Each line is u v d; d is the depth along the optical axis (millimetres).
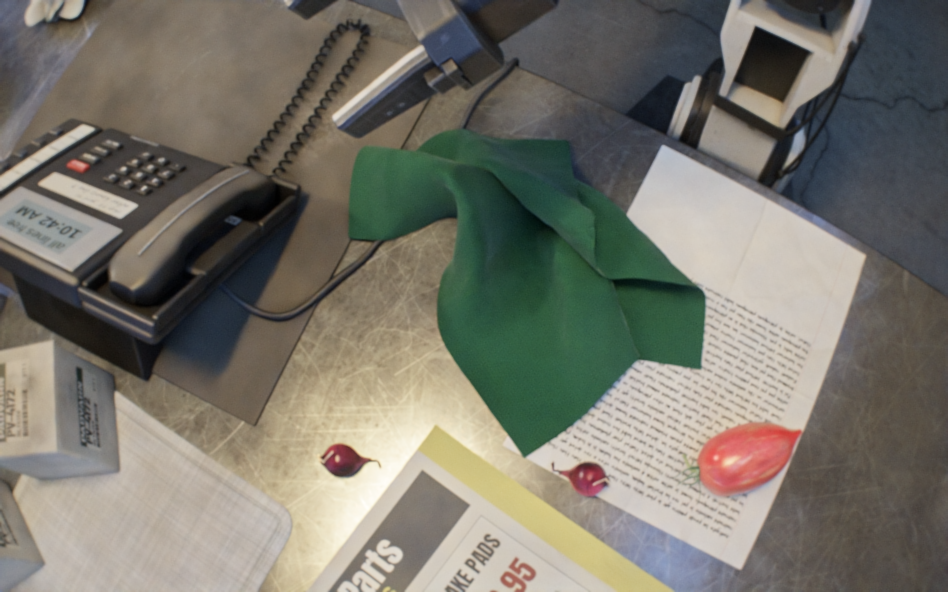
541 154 648
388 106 368
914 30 1903
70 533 563
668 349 595
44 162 589
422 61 347
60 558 556
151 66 703
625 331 589
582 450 575
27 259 489
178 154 633
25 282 575
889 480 554
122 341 568
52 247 498
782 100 976
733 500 557
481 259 585
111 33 723
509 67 675
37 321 615
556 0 353
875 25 1901
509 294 610
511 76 681
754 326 599
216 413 595
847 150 1764
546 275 614
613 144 655
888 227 1695
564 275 595
